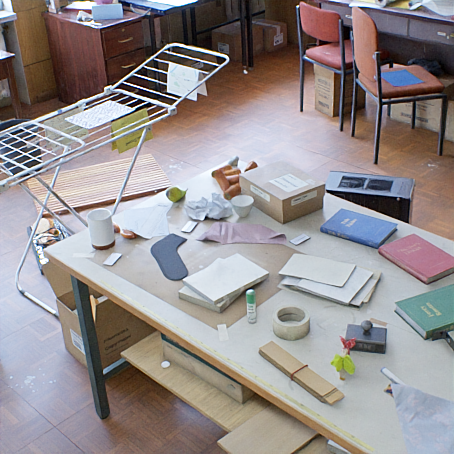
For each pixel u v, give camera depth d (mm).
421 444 1674
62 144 3491
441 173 4453
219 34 6437
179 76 3609
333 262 2284
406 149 4765
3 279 3720
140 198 4383
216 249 2427
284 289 2215
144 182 4517
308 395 1828
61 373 3090
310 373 1866
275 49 6682
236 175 2800
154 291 2242
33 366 3138
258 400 2586
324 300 2155
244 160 4753
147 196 4400
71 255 2444
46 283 3669
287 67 6260
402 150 4755
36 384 3041
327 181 3482
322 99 5316
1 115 5659
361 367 1905
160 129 5260
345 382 1861
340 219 2508
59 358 3174
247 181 2635
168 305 2178
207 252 2414
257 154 4819
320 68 5217
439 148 4629
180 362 2745
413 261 2261
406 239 2370
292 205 2524
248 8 5998
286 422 2470
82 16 5254
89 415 2873
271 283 2245
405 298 2146
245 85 5940
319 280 2207
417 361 1913
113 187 4469
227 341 2023
